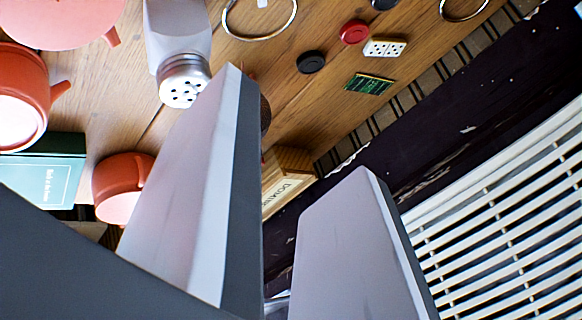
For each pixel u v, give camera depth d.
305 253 0.088
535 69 0.417
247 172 0.051
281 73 0.465
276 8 0.379
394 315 0.060
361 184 0.086
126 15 0.332
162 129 0.489
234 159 0.051
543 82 0.403
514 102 0.430
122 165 0.488
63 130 0.430
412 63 0.519
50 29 0.252
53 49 0.268
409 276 0.064
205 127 0.059
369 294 0.067
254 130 0.062
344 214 0.085
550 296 0.290
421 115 0.529
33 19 0.239
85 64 0.363
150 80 0.411
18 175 0.420
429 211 0.387
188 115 0.077
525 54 0.426
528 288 0.306
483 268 0.339
